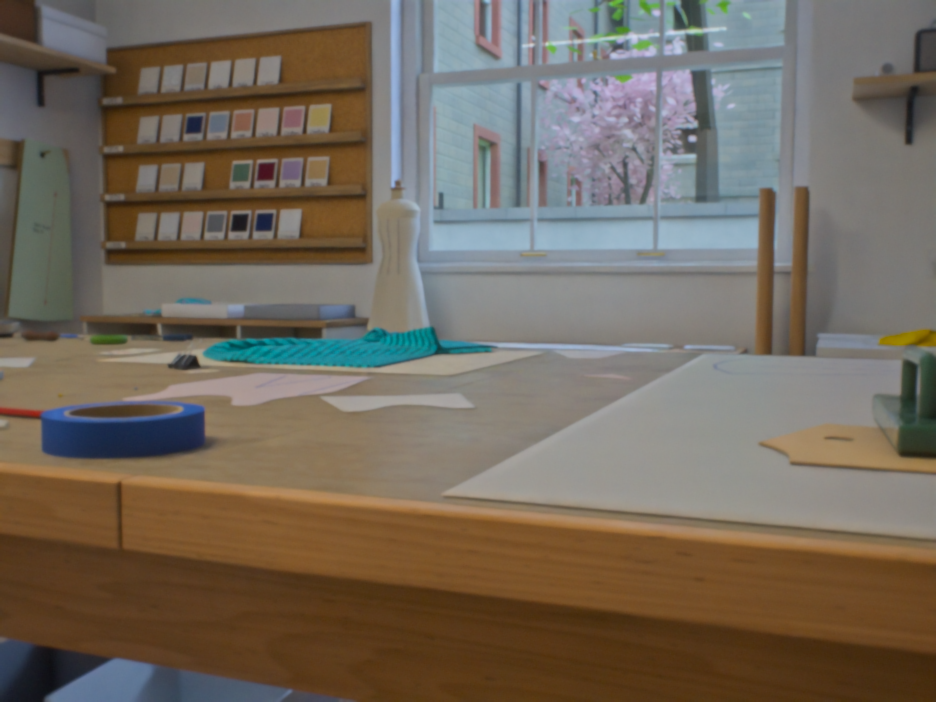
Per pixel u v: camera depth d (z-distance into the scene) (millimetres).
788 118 3268
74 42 3660
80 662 2009
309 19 3752
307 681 632
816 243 3147
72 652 2015
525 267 3481
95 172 4139
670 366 1368
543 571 489
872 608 434
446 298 3626
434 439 733
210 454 667
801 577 444
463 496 534
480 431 773
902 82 2801
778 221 3302
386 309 3389
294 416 853
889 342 2616
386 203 3397
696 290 3295
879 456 650
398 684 608
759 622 452
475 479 580
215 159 3935
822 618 442
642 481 577
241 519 552
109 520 586
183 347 1706
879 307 3093
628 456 659
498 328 3560
